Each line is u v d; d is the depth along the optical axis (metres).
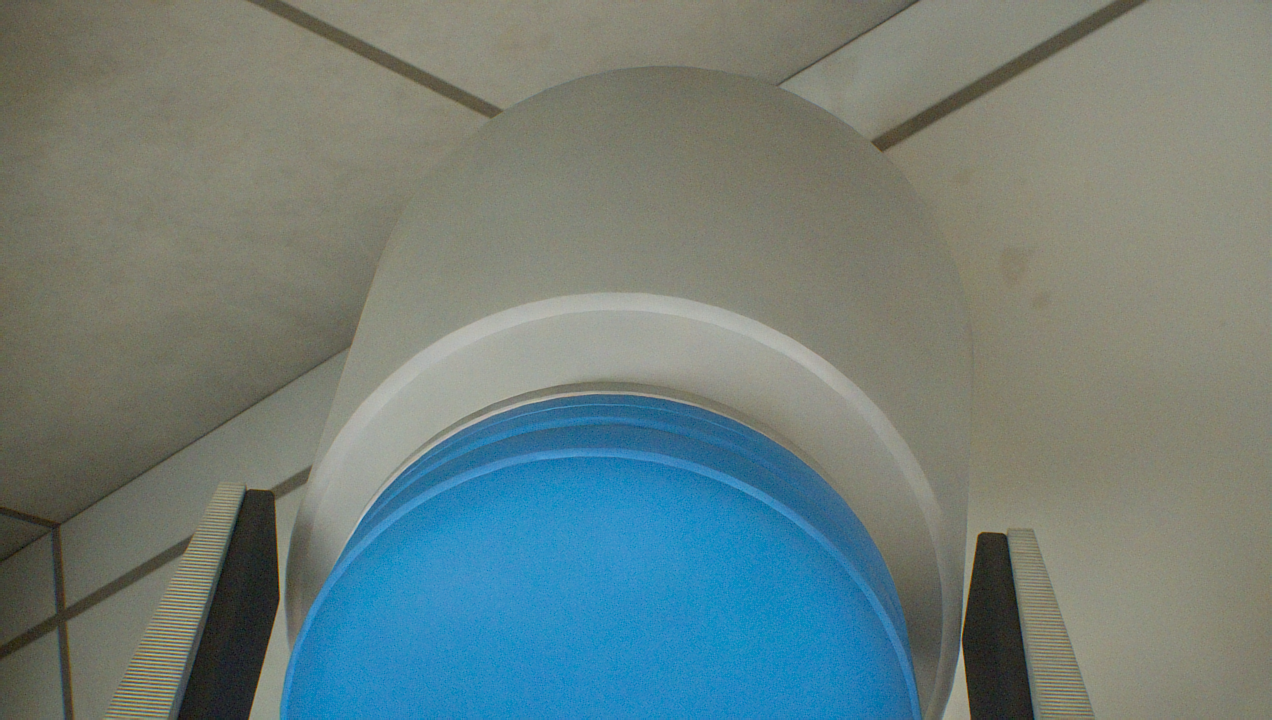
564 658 0.134
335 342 0.416
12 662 0.458
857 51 0.361
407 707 0.135
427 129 0.364
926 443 0.166
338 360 0.418
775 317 0.160
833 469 0.157
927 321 0.196
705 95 0.221
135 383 0.417
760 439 0.146
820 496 0.143
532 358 0.157
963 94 0.345
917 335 0.187
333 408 0.178
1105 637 0.305
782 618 0.133
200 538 0.153
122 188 0.363
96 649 0.441
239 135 0.356
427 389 0.159
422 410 0.158
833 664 0.134
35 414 0.420
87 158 0.354
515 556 0.133
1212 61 0.319
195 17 0.329
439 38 0.344
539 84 0.359
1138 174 0.322
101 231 0.372
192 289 0.393
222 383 0.422
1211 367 0.306
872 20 0.359
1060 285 0.325
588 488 0.133
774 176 0.197
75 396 0.417
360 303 0.406
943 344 0.198
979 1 0.348
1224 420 0.303
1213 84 0.318
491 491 0.134
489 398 0.157
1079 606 0.309
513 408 0.148
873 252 0.195
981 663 0.153
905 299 0.192
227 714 0.144
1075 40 0.335
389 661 0.135
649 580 0.133
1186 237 0.314
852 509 0.149
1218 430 0.303
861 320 0.173
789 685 0.134
